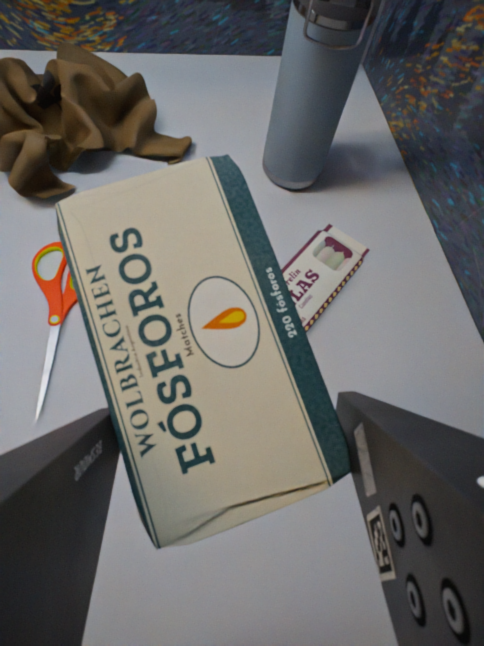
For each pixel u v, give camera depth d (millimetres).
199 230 135
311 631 345
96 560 109
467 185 495
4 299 450
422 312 498
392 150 624
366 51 695
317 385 126
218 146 589
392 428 94
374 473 102
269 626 343
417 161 585
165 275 131
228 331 128
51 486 87
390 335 479
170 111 611
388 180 594
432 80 542
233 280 132
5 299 450
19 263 471
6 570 69
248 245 134
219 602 347
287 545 371
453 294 515
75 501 98
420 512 75
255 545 369
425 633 78
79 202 135
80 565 99
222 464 120
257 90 654
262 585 356
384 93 654
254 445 121
